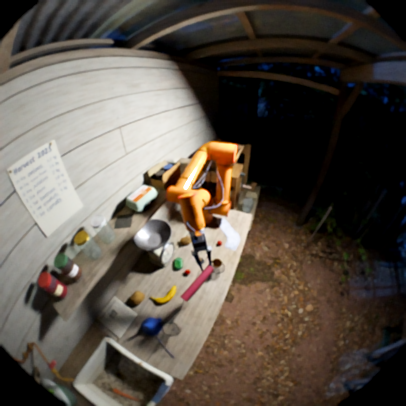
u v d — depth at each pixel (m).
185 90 0.996
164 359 0.449
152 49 0.679
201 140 1.486
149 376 0.412
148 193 0.737
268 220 2.335
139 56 0.554
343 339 0.640
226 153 0.877
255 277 1.610
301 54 0.922
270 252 1.871
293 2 0.149
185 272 0.874
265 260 1.783
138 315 0.653
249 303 1.359
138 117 0.699
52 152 0.352
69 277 0.372
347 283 1.226
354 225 1.661
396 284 0.711
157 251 0.850
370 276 1.132
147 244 0.832
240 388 0.541
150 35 0.412
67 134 0.392
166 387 0.287
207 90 1.314
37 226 0.330
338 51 0.431
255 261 1.781
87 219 0.559
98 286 0.631
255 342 0.978
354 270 1.338
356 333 0.597
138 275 0.870
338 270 1.428
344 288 1.182
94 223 0.509
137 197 0.711
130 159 0.737
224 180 0.982
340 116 1.045
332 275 1.400
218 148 0.887
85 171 0.510
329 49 0.463
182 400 0.429
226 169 0.943
